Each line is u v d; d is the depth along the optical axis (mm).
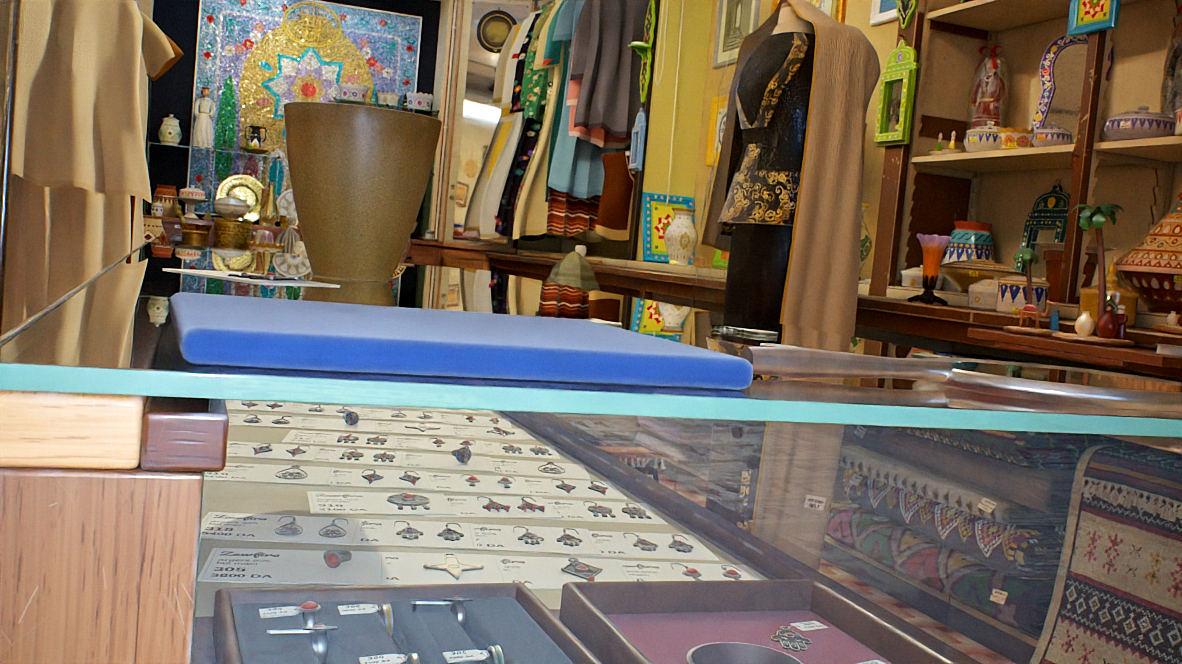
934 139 3680
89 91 2723
